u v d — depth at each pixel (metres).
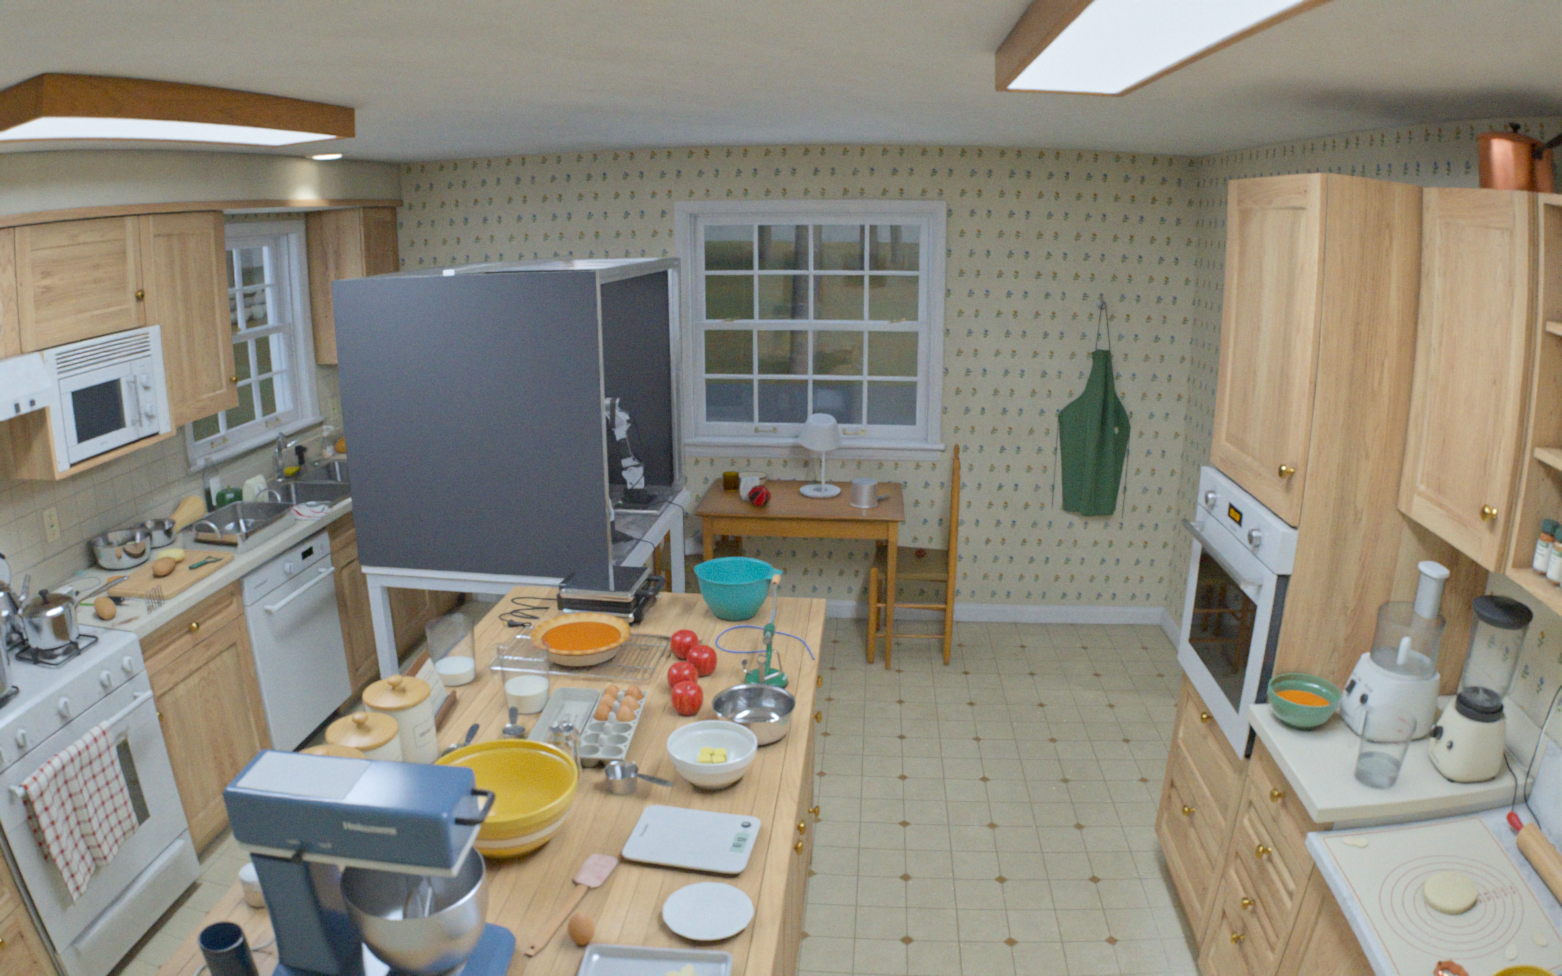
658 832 1.704
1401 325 1.857
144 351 2.968
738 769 1.842
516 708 2.122
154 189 2.896
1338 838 1.669
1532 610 1.748
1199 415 4.352
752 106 2.974
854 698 4.174
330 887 1.314
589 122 3.321
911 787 3.480
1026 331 4.564
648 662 2.439
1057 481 4.731
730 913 1.501
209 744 2.956
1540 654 1.692
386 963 1.229
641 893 1.560
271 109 2.131
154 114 1.703
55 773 2.065
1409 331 1.857
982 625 4.908
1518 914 1.282
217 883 2.798
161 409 2.971
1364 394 1.909
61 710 2.177
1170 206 4.318
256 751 3.244
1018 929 2.689
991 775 3.537
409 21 1.523
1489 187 1.556
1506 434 1.493
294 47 1.615
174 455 3.582
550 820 1.608
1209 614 2.616
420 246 4.818
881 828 3.235
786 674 2.368
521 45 1.829
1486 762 1.637
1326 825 1.704
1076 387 4.601
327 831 1.199
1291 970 1.732
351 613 3.966
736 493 4.611
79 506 3.023
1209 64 1.862
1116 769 3.526
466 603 5.245
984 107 2.905
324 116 2.378
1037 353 4.584
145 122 1.758
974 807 3.336
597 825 1.752
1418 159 2.248
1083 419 4.586
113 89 1.559
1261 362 2.199
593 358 2.851
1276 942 1.854
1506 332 1.479
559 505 2.989
